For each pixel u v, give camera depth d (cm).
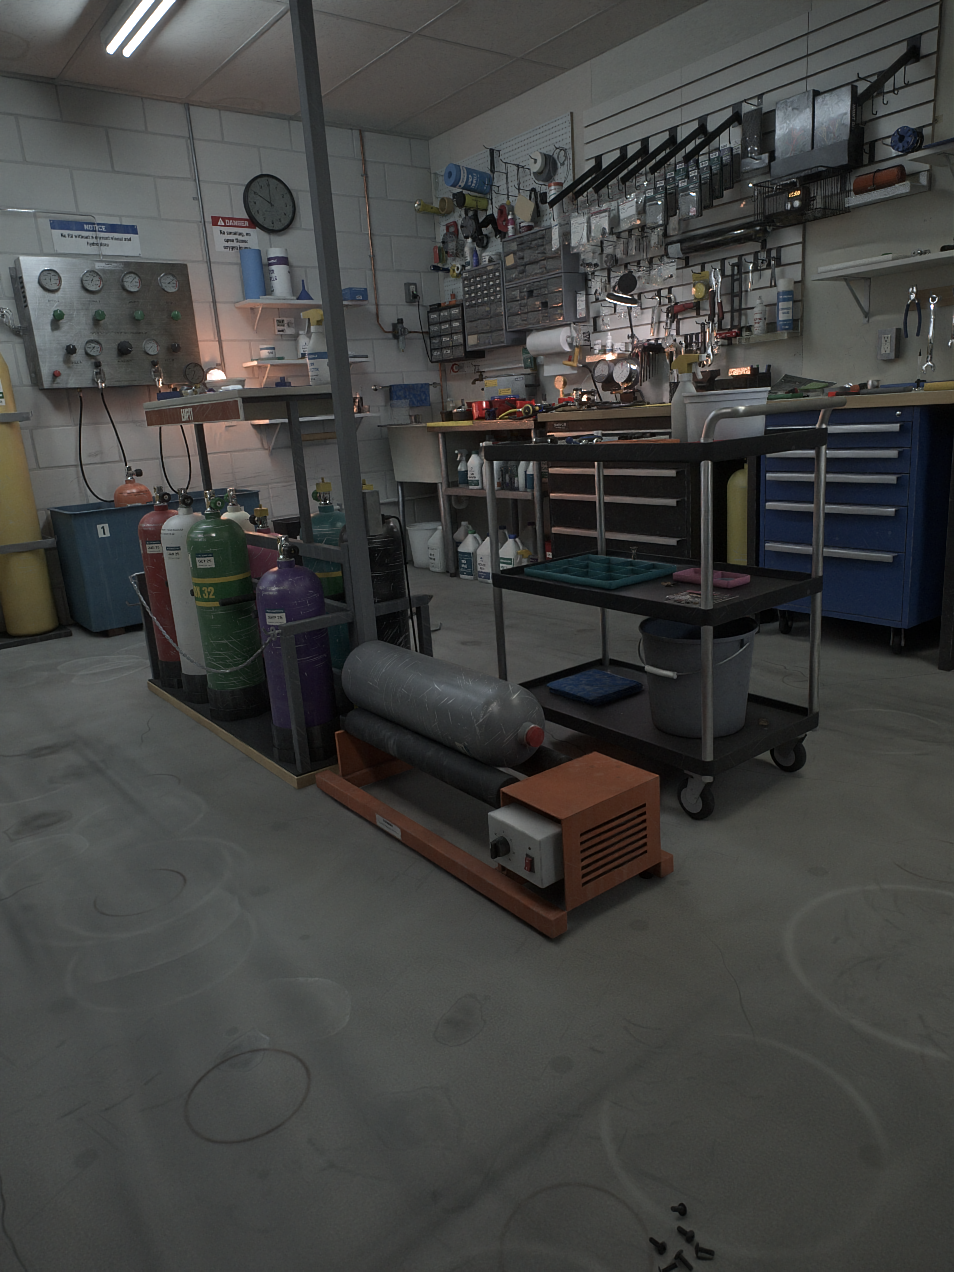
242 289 489.1
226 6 352.9
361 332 537.7
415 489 579.8
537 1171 114.0
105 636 428.8
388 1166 116.4
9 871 202.7
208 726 286.4
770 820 201.4
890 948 153.5
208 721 285.5
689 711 210.5
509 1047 136.1
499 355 530.3
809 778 221.3
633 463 385.0
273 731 246.0
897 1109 119.8
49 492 445.3
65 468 448.2
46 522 446.6
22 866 204.7
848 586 315.7
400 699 202.9
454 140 525.6
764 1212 106.3
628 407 382.2
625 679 251.9
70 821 226.6
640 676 262.5
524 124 477.7
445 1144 119.2
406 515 578.6
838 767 226.5
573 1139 118.5
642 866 172.8
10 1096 133.6
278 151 489.3
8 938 175.7
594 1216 107.3
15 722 308.6
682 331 420.8
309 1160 118.2
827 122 337.2
